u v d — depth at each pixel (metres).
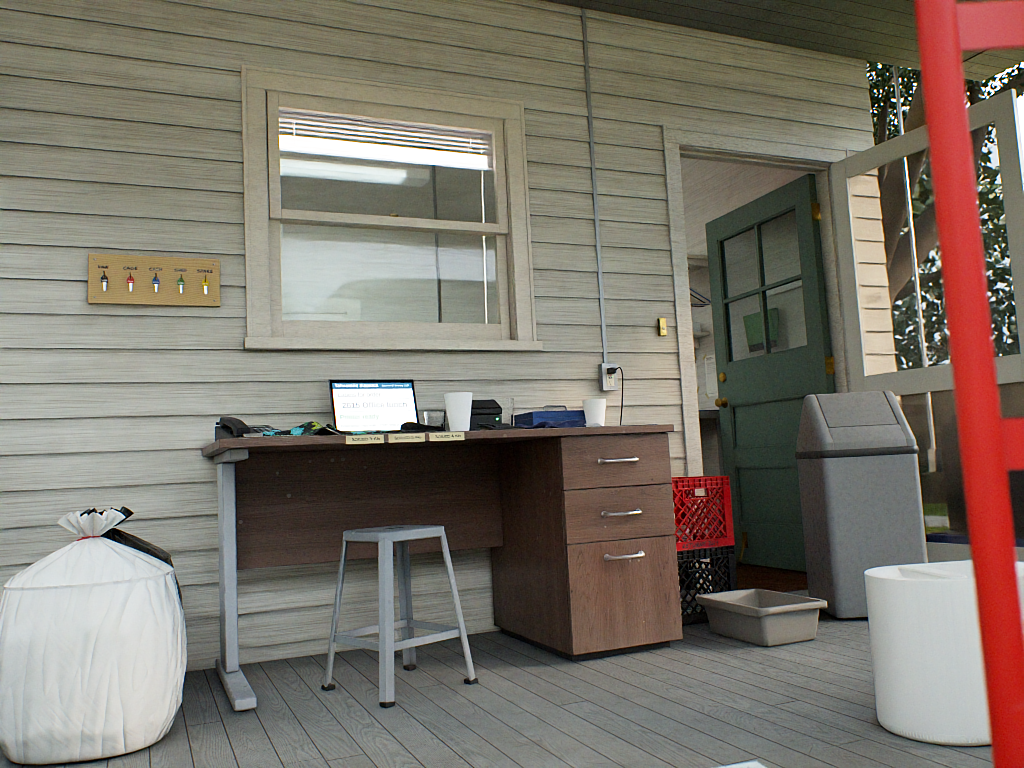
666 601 2.838
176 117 3.069
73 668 1.950
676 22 3.966
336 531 2.957
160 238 3.003
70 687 1.942
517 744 1.946
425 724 2.137
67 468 2.812
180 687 2.160
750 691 2.284
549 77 3.697
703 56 4.039
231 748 2.024
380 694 2.325
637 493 2.841
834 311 4.304
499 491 3.209
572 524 2.735
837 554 3.168
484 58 3.588
